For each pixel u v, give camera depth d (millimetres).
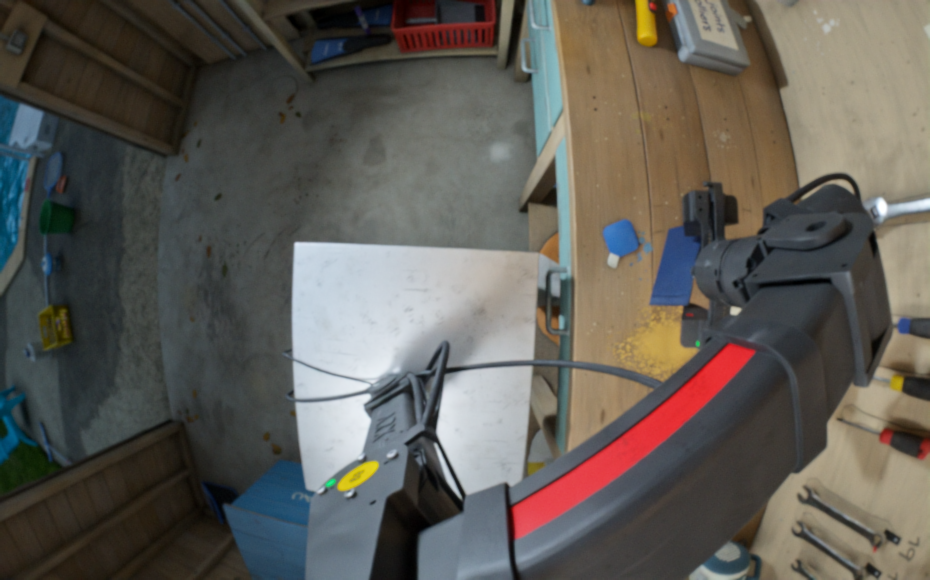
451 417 496
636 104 510
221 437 1370
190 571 863
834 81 351
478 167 1370
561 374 636
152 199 1378
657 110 510
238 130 1370
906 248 262
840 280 85
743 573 373
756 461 74
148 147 1175
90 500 636
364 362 496
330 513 109
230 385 1370
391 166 1370
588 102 510
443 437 496
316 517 109
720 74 510
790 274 111
